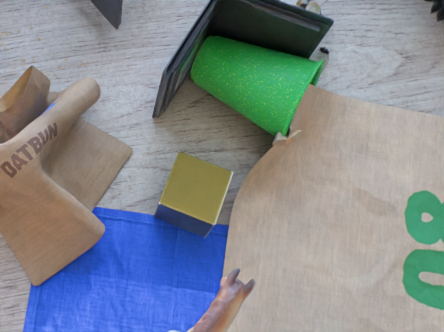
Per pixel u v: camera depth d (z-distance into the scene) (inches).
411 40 28.00
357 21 28.21
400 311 24.29
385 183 25.85
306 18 23.40
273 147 24.39
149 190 25.48
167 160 25.90
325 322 24.04
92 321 23.80
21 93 23.35
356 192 25.69
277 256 24.73
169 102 25.98
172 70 22.68
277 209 25.34
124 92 26.77
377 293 24.47
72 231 23.83
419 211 25.54
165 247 24.75
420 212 25.52
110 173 25.50
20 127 23.53
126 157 25.75
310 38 24.09
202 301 24.16
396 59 27.69
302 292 24.33
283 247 24.85
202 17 23.26
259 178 25.19
